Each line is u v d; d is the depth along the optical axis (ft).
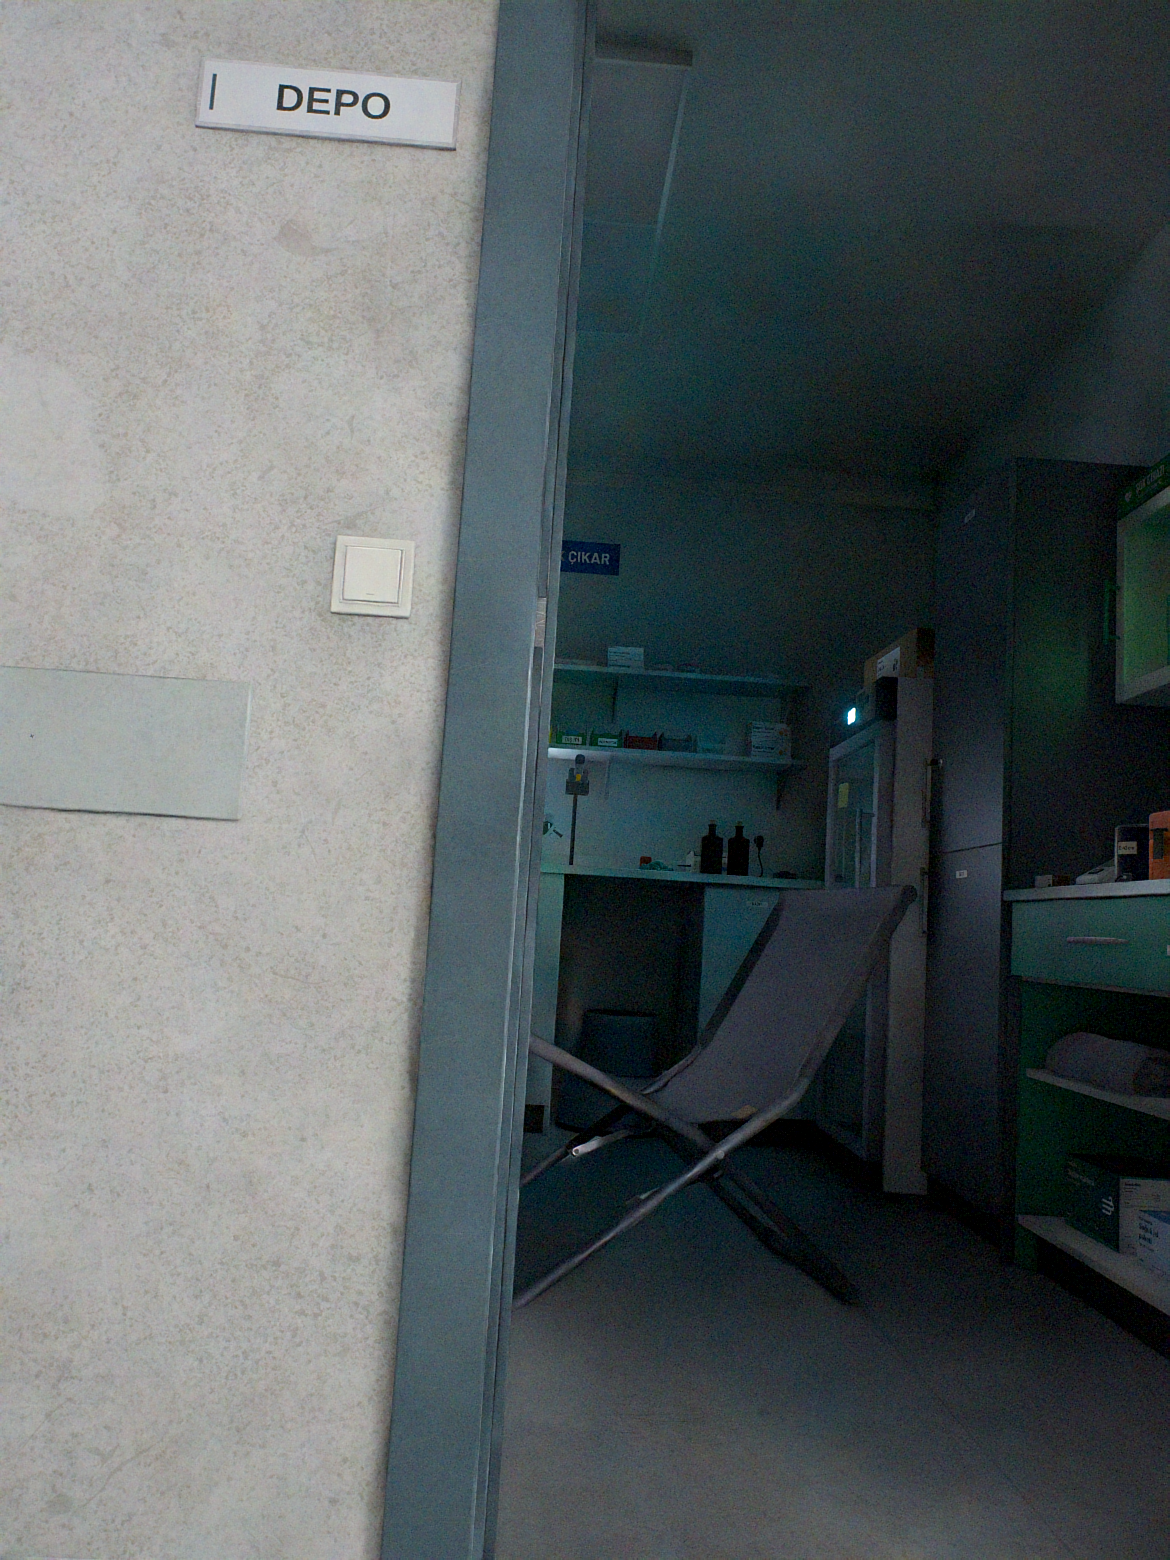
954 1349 6.828
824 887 13.225
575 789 13.830
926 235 10.481
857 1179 10.918
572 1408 5.659
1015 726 9.233
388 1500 3.620
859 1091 12.363
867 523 15.793
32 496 3.993
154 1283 3.718
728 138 9.366
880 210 10.165
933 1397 6.079
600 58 8.418
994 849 9.262
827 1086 12.351
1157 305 10.160
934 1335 7.054
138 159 4.151
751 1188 7.310
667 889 15.098
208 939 3.849
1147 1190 7.766
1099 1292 7.717
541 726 4.107
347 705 3.959
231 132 4.178
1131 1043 8.565
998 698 9.386
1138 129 8.979
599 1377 6.070
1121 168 9.434
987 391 13.330
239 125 4.162
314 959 3.857
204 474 4.029
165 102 4.180
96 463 4.017
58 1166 3.745
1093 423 11.240
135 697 3.890
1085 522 9.456
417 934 3.882
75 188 4.128
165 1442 3.665
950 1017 9.978
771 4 7.995
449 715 3.912
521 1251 8.308
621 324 12.124
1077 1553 4.580
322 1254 3.751
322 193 4.167
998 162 9.453
